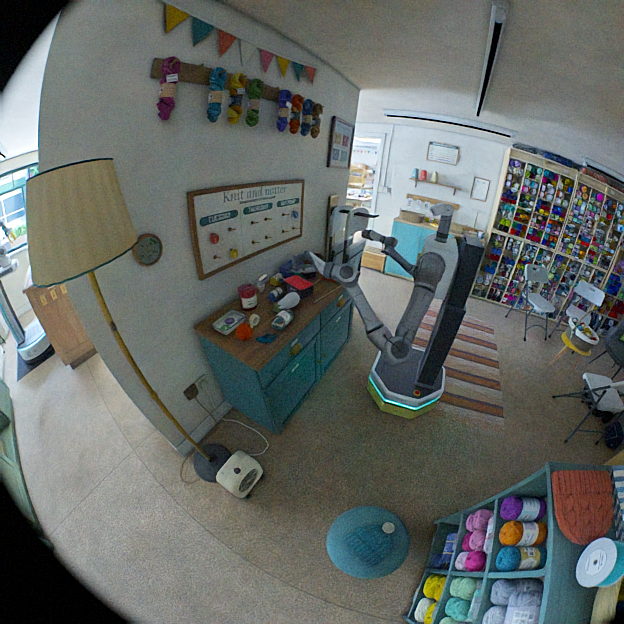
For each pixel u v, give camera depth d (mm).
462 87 1250
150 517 498
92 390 949
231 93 664
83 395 865
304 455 1162
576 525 206
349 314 1859
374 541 586
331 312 1468
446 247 1070
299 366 1246
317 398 1567
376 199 3586
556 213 2358
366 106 2221
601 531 162
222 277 1089
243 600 316
